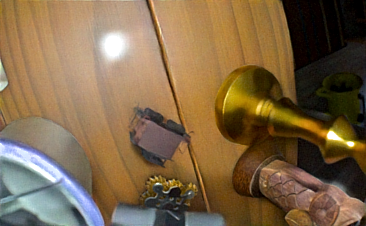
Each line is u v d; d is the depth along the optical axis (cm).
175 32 17.6
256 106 19.2
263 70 20.5
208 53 19.2
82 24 14.6
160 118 16.7
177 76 18.7
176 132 17.4
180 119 19.8
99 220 10.2
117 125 17.7
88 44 15.2
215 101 20.5
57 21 13.7
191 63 18.9
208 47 19.1
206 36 18.8
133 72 17.2
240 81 19.7
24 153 7.9
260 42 21.1
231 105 19.8
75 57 15.0
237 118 20.3
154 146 16.4
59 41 14.2
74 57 15.0
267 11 20.6
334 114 142.9
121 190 19.2
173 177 20.9
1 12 11.1
